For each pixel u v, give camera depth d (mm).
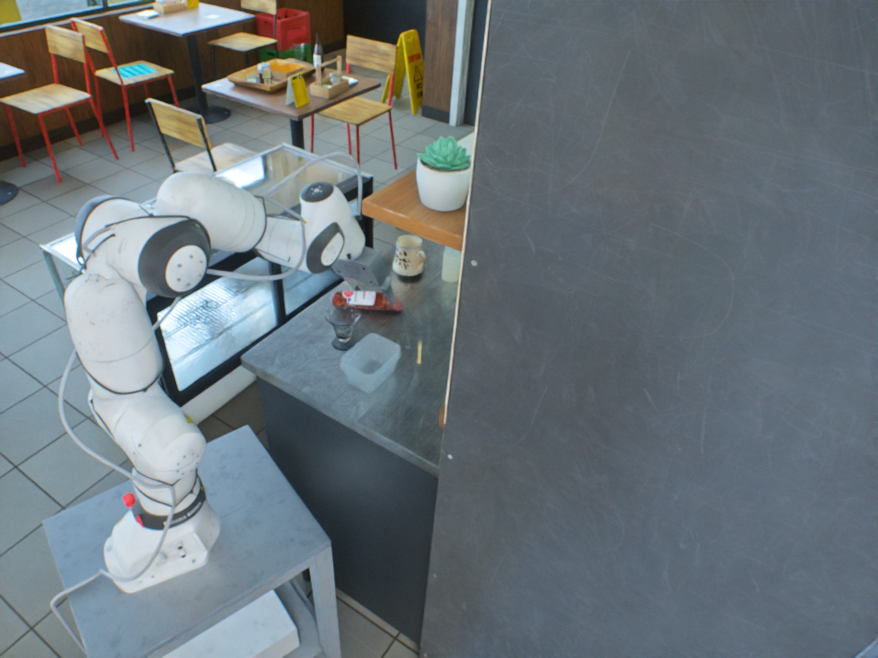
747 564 833
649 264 687
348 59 3972
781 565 801
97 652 1053
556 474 957
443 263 1639
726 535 828
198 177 915
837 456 678
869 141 513
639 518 905
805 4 490
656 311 713
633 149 631
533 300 805
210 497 1314
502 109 689
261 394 1445
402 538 1422
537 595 1166
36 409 2420
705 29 539
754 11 512
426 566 1429
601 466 893
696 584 910
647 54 576
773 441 714
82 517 1258
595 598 1068
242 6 5068
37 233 3430
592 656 1171
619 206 672
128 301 858
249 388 2575
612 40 587
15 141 4145
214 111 4943
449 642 1495
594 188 677
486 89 687
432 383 1350
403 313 1539
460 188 893
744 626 899
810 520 741
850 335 604
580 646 1176
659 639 1028
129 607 1119
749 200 593
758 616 872
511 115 687
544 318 811
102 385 900
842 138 523
